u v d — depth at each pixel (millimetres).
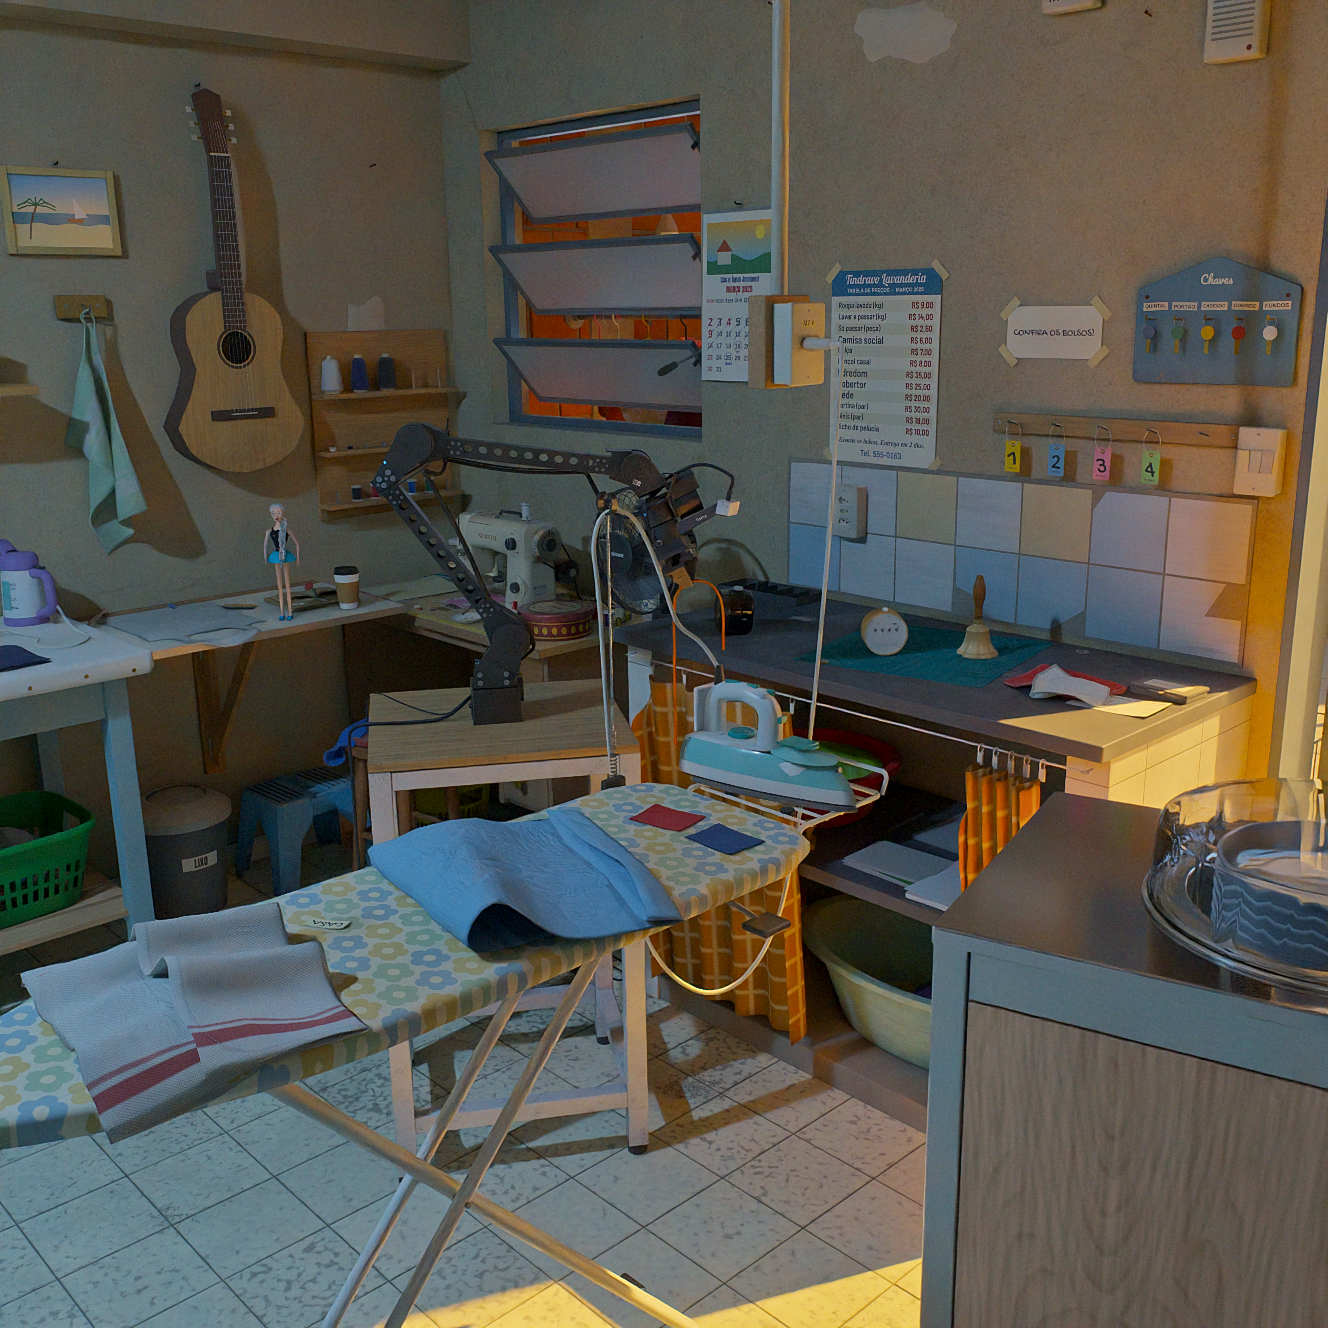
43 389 3361
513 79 3725
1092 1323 1504
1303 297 2334
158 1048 1255
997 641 2806
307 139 3719
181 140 3485
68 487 3443
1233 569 2507
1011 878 1611
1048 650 2734
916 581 3039
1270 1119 1350
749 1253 2313
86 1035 1297
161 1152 2613
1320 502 2432
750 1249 2323
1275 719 2506
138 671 2986
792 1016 2795
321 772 3945
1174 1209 1424
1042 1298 1530
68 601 3491
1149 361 2540
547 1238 1784
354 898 1635
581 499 3847
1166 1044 1388
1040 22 2590
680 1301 2204
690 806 1919
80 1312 2198
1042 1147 1487
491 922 1556
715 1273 2266
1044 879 1607
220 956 1366
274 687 3939
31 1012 1379
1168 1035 1384
